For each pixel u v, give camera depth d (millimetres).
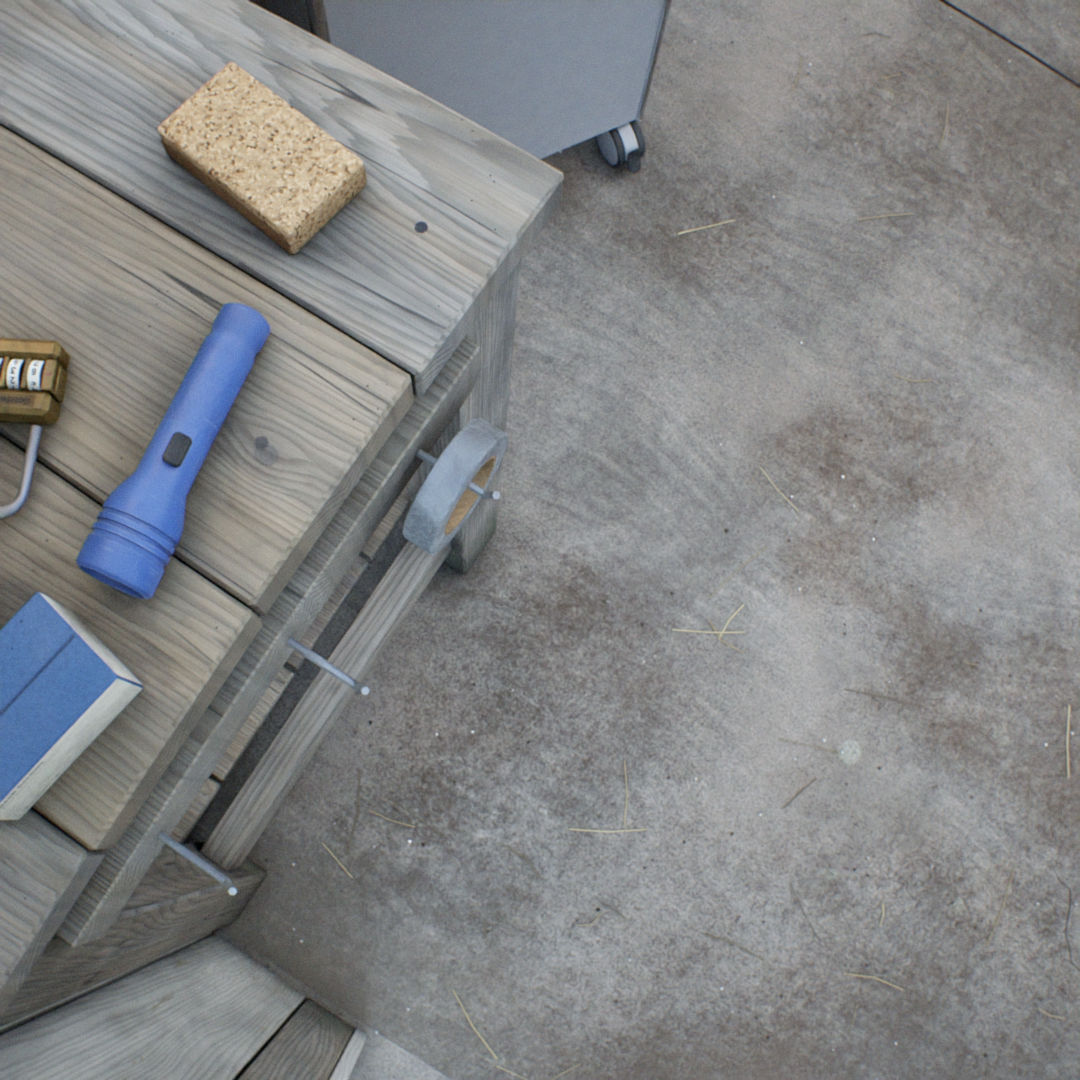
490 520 1433
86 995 913
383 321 662
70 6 698
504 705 1499
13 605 620
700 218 1648
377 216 675
